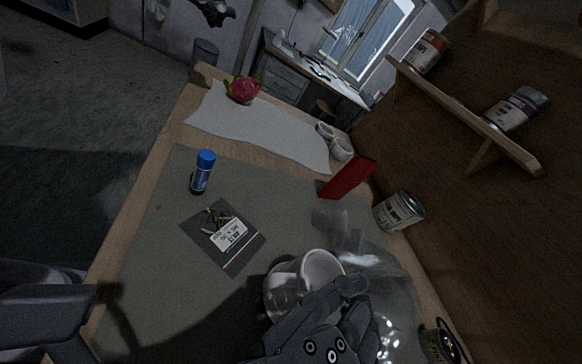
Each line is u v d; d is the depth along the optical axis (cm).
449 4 213.8
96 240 84.6
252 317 26.2
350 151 75.4
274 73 179.3
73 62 136.1
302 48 223.1
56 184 89.1
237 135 50.0
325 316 13.7
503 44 53.8
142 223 26.1
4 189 79.1
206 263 27.3
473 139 54.8
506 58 52.5
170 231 27.3
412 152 69.7
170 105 161.7
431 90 55.3
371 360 13.5
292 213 42.7
